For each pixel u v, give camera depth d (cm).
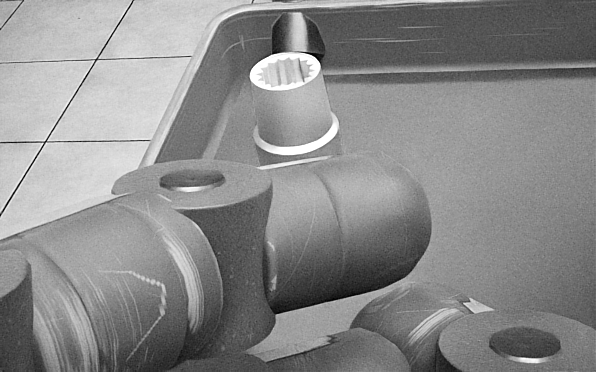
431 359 14.7
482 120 36.7
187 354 11.9
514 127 36.0
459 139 35.9
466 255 31.0
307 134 32.8
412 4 38.6
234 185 12.7
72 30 222.0
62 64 210.0
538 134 35.5
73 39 218.5
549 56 39.0
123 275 10.8
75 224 11.1
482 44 39.2
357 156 14.0
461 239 31.7
